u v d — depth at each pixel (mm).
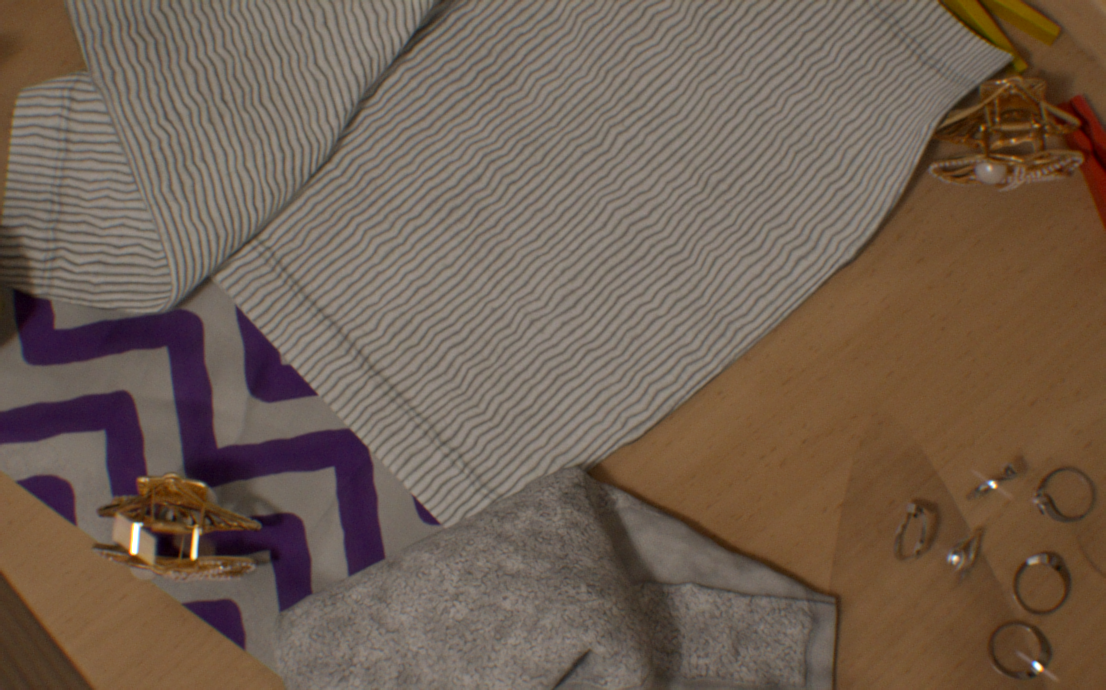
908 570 855
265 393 866
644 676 785
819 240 881
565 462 859
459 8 904
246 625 845
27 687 1714
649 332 872
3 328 871
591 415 863
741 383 871
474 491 855
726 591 833
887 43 903
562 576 791
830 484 862
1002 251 886
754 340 873
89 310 873
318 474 858
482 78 897
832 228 882
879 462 865
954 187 892
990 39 898
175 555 851
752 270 879
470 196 882
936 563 855
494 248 878
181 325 871
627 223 882
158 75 880
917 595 852
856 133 892
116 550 818
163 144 866
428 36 900
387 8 878
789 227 884
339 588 824
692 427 867
